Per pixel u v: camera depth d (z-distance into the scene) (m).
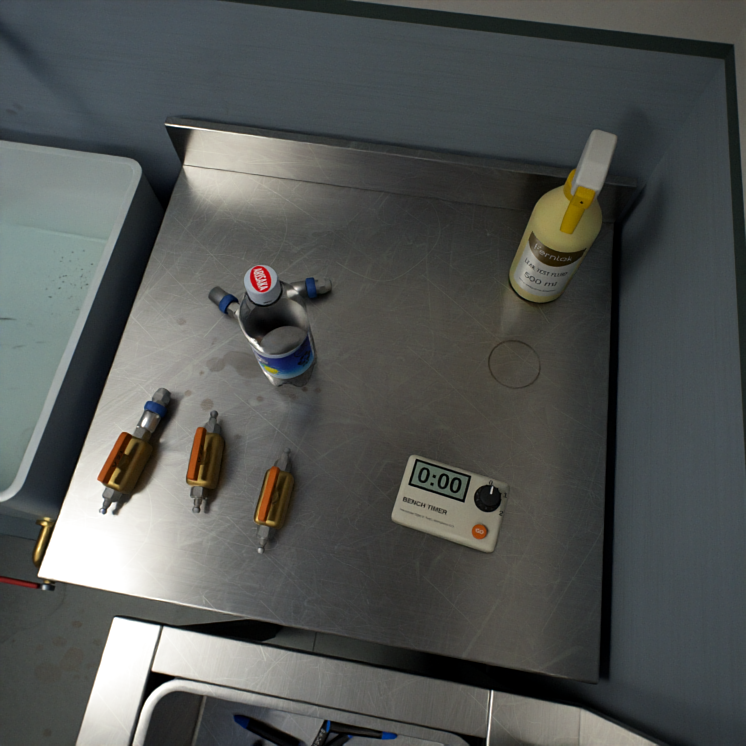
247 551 0.691
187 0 0.668
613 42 0.627
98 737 0.660
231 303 0.783
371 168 0.827
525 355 0.775
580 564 0.682
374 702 0.669
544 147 0.778
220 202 0.867
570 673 0.642
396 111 0.765
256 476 0.722
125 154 0.941
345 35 0.675
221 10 0.673
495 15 0.622
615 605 0.681
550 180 0.788
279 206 0.863
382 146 0.800
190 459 0.670
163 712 0.712
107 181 0.917
